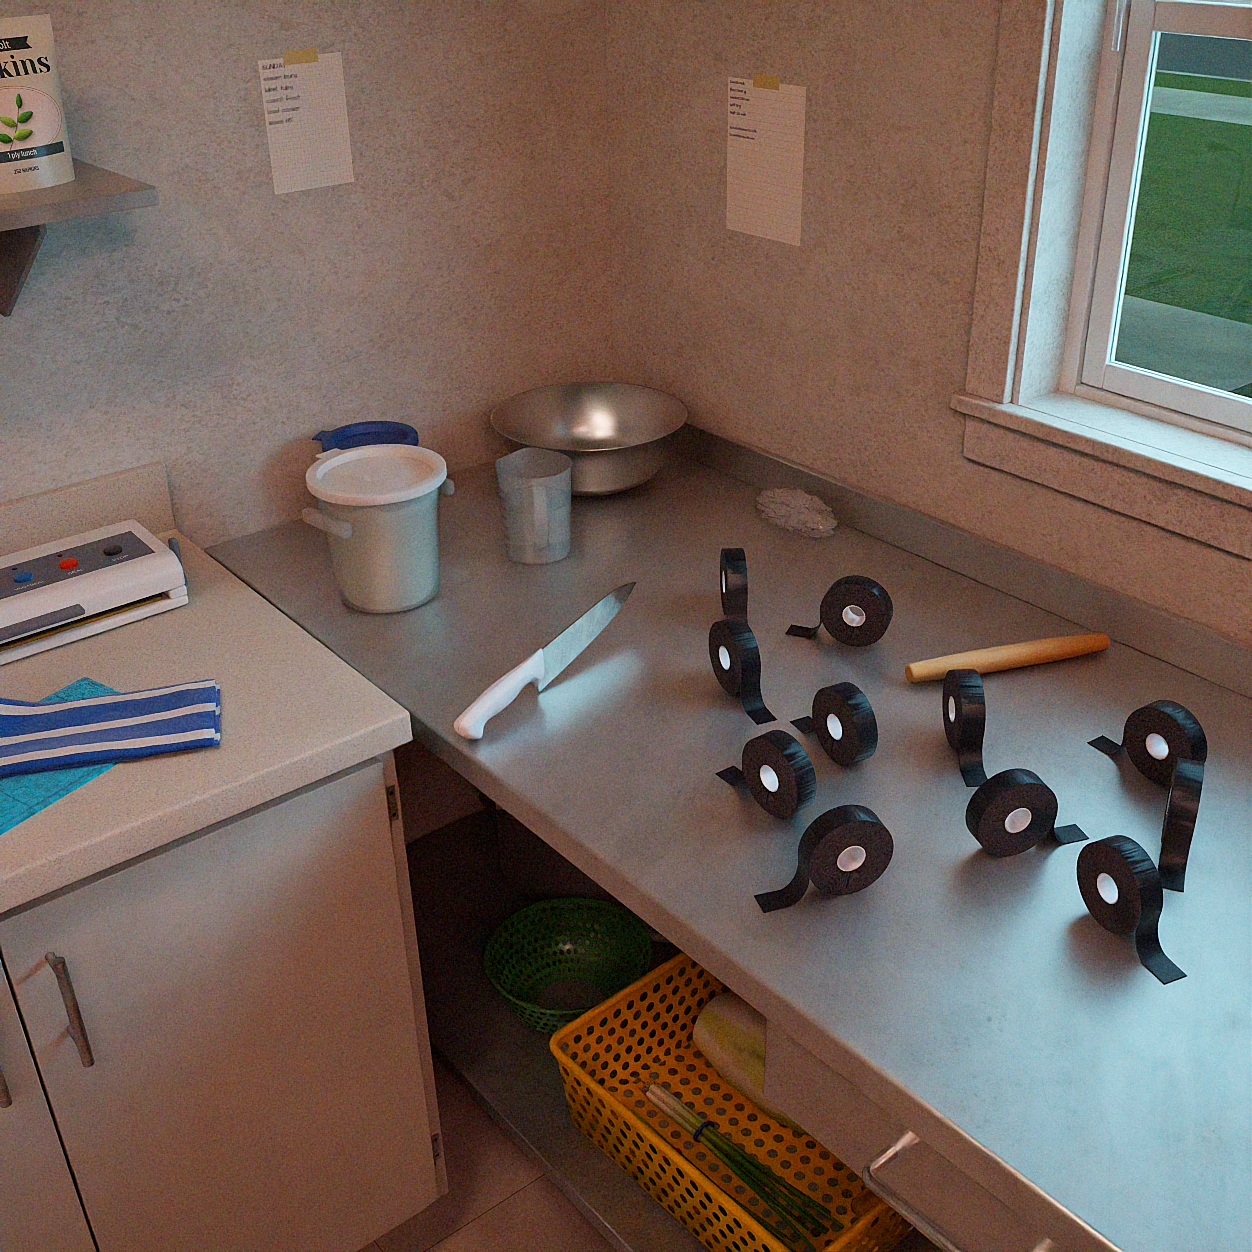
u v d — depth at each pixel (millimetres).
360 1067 1661
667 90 2004
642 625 1728
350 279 1949
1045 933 1217
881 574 1842
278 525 2020
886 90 1698
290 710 1482
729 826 1363
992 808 1277
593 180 2154
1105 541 1660
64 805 1334
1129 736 1426
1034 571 1738
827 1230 1666
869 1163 1122
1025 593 1761
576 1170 1760
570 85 2063
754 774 1381
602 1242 1938
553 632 1716
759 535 1956
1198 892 1261
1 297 1626
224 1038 1507
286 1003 1547
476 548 1933
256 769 1384
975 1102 1050
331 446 1919
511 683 1523
